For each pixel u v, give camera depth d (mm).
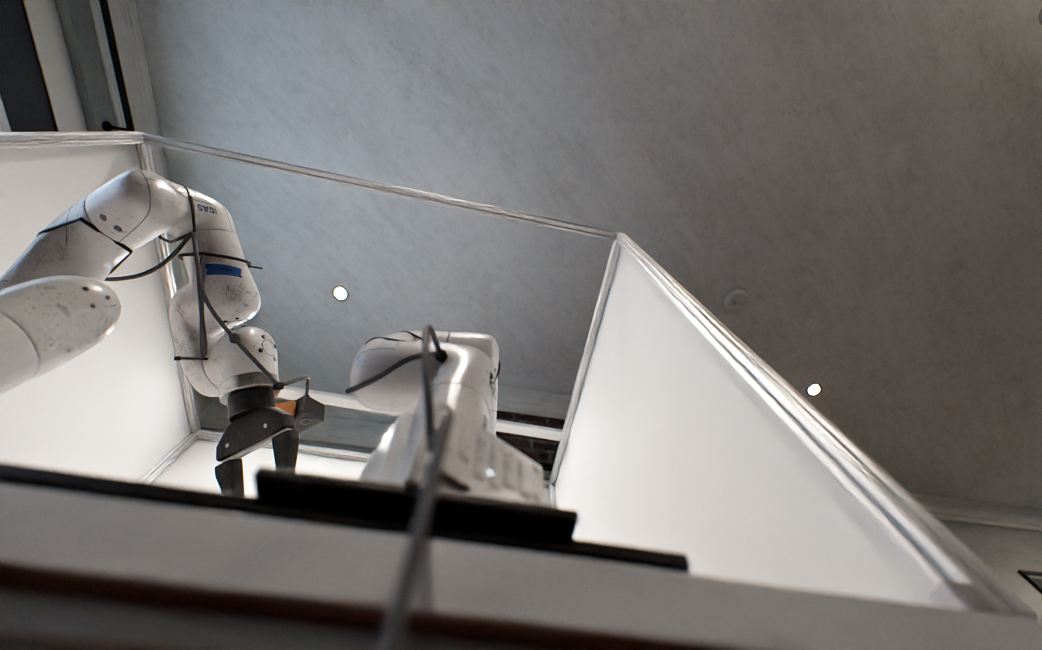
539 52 1721
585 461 1090
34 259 509
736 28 1691
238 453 581
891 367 2353
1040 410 2483
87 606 153
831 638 188
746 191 1953
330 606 161
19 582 154
